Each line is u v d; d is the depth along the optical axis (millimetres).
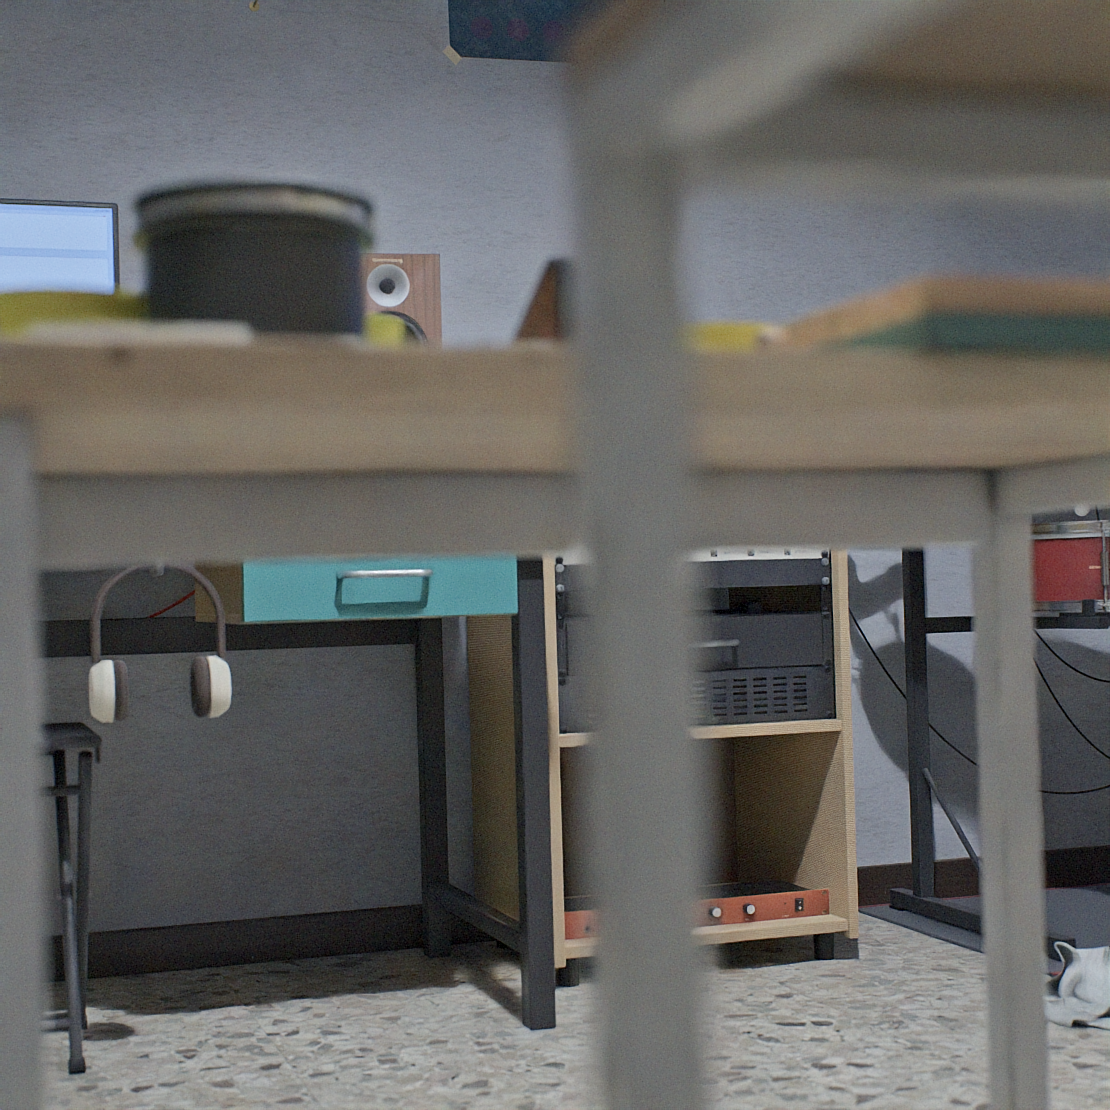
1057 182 497
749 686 2925
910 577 3305
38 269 2802
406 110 3221
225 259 930
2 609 775
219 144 3111
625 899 454
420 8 3234
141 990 2893
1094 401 922
